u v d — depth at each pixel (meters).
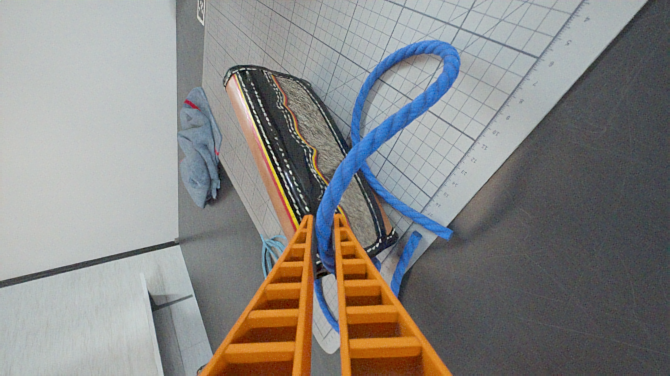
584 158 0.126
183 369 1.322
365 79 0.223
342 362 0.067
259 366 0.075
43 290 1.382
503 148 0.150
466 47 0.158
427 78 0.180
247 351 0.071
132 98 0.779
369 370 0.077
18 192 0.776
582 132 0.126
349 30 0.229
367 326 0.084
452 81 0.122
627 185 0.117
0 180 0.733
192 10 0.586
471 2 0.153
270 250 0.413
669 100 0.105
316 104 0.248
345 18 0.231
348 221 0.186
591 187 0.126
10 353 1.167
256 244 0.477
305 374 0.073
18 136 0.693
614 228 0.122
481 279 0.172
